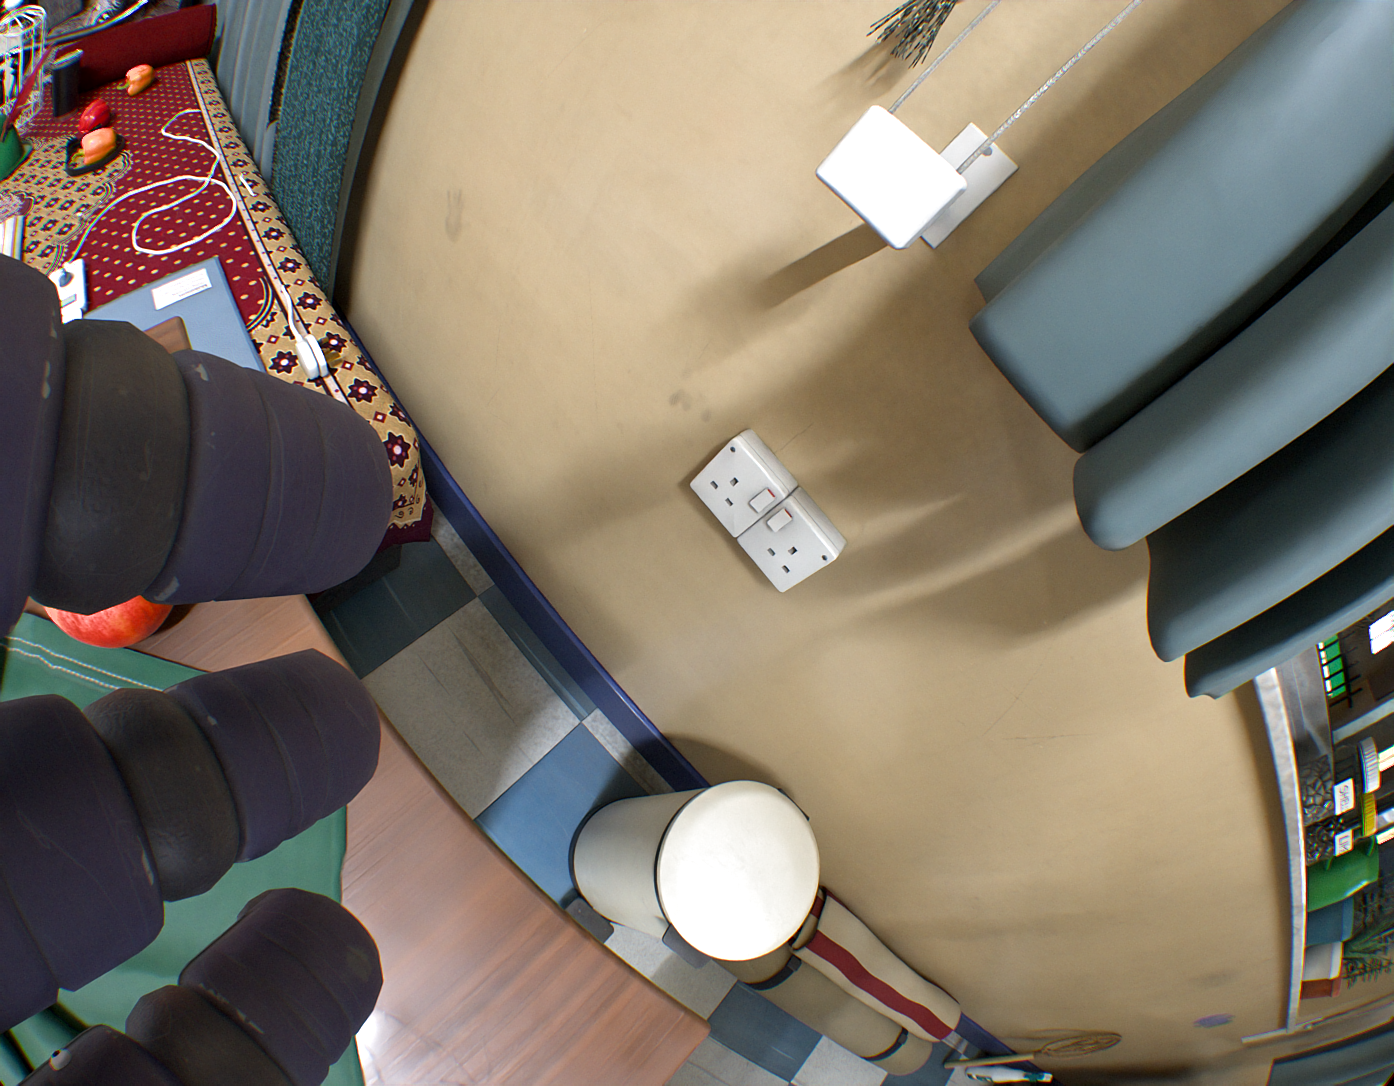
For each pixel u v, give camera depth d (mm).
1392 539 106
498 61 456
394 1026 124
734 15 317
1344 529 101
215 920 107
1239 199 102
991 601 455
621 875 658
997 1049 906
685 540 657
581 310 579
